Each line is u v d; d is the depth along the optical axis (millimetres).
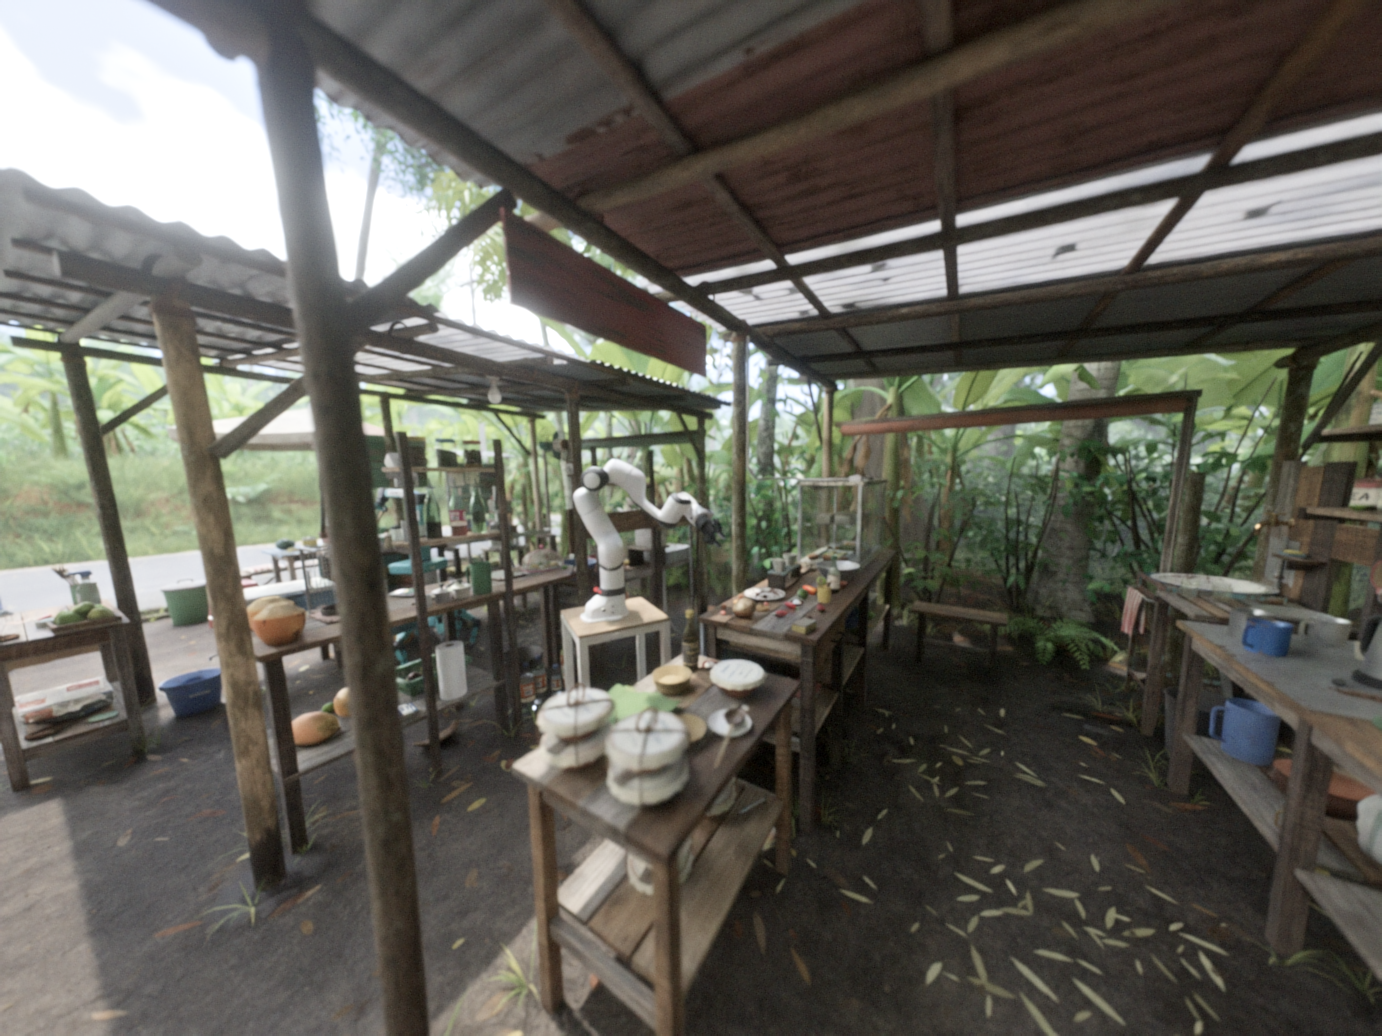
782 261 1690
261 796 1556
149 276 1299
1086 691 2910
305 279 770
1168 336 2525
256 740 1534
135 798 2078
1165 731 2277
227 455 1419
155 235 1196
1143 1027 1193
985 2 798
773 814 1494
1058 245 1558
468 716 2665
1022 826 1819
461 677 2267
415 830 1828
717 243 1635
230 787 2126
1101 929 1431
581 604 2798
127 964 1377
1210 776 2120
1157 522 3631
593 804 982
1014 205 1357
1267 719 1739
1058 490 3555
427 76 993
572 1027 1183
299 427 4175
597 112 1051
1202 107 996
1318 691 1369
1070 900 1521
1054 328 2451
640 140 1145
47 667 3567
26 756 2172
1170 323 2144
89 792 2130
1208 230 1470
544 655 3318
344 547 836
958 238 1389
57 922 1514
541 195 1159
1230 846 1748
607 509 5950
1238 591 2310
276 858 1606
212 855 1751
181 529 9563
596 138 1139
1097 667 3214
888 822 1828
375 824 917
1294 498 2333
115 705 2546
